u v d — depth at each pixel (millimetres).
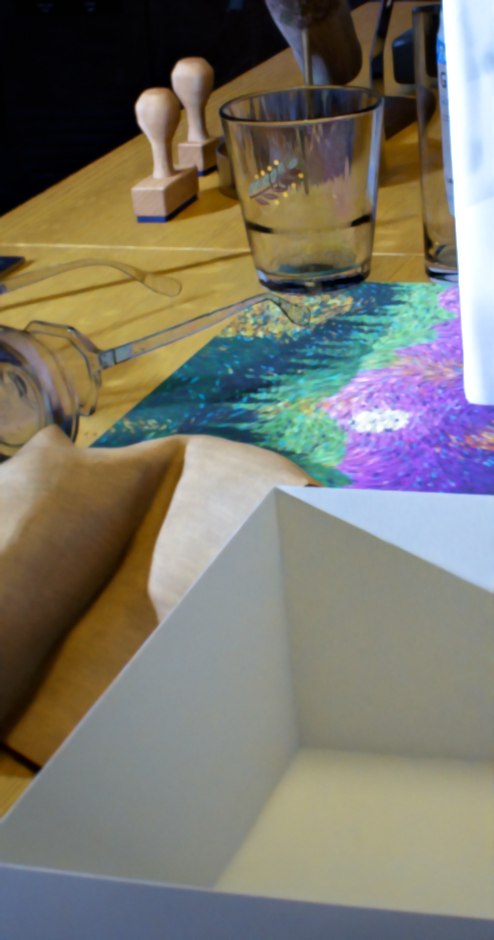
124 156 1418
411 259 1147
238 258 1168
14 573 648
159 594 659
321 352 1002
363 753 643
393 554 619
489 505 606
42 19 3342
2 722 667
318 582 628
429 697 631
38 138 3410
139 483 690
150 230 1235
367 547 620
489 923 404
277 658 627
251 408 935
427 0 3154
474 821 601
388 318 1045
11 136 3423
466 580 616
